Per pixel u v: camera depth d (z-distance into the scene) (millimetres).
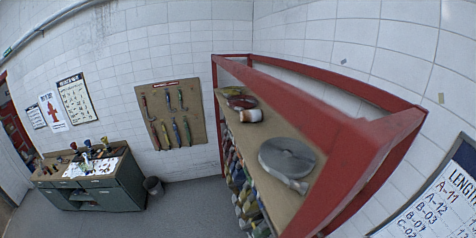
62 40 658
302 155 548
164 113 1522
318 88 706
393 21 255
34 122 774
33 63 518
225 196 1965
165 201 1800
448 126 161
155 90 1360
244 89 1379
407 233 242
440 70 161
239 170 1273
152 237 1309
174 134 1697
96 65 993
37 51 498
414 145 278
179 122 1639
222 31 1289
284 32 874
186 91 1483
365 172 114
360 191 437
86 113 1153
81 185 1034
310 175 503
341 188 139
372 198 437
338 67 552
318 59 658
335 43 529
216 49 1371
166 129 1628
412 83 262
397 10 223
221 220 1639
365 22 357
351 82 447
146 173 1880
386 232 332
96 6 690
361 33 392
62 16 524
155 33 1091
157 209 1668
